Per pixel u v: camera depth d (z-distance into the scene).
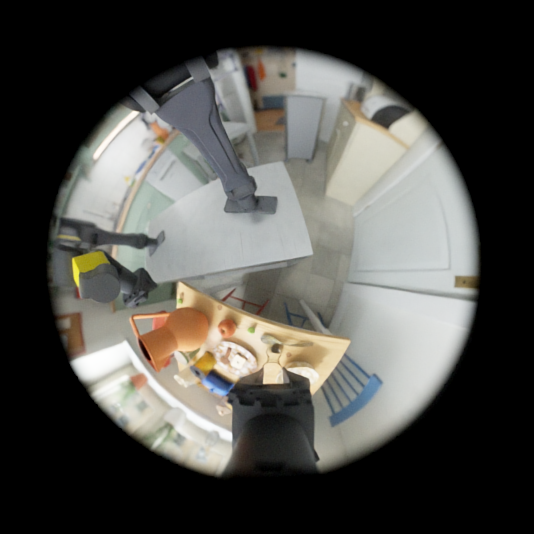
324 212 1.008
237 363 0.299
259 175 0.352
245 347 0.317
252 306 1.067
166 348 0.157
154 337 0.148
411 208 0.240
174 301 1.156
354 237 0.911
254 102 1.191
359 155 0.391
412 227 0.252
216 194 0.378
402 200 0.296
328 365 0.260
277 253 0.319
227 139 0.084
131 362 0.283
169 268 0.396
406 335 0.183
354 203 0.898
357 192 0.735
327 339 0.274
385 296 0.389
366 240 0.704
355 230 0.903
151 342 0.132
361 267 0.726
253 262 0.329
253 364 0.292
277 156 1.160
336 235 0.973
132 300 0.129
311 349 0.280
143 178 0.457
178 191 0.860
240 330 0.325
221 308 0.341
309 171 1.065
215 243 0.357
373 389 0.130
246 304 1.078
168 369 0.354
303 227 0.311
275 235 0.324
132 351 0.276
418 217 0.204
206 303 0.352
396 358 0.172
